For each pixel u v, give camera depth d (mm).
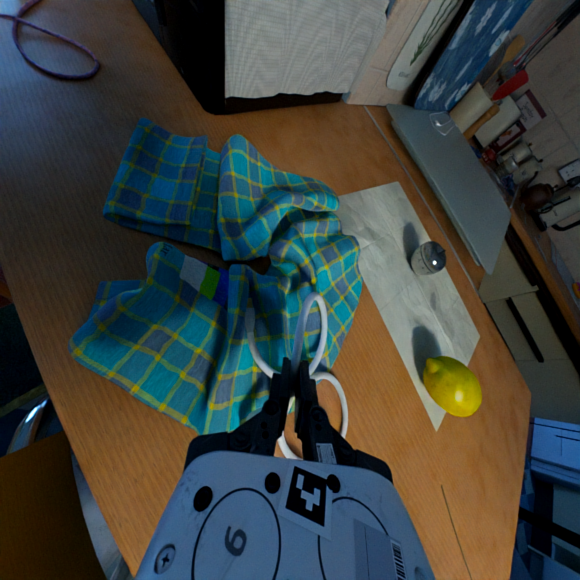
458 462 291
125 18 269
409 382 294
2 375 651
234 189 229
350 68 356
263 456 75
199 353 186
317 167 349
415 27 382
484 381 383
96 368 145
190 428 170
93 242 178
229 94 251
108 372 149
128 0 282
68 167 185
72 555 139
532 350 1097
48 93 195
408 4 335
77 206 180
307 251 223
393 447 250
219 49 209
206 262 219
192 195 213
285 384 120
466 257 511
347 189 367
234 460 72
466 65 582
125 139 218
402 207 435
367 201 383
